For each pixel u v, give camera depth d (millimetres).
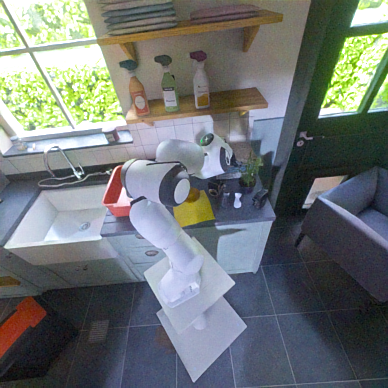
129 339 1606
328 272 1811
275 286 1773
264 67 1204
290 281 1790
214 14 847
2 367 1185
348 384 1317
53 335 1458
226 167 860
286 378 1365
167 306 944
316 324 1555
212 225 1223
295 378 1361
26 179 1696
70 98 3522
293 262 1904
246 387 1354
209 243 1416
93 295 1872
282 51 1150
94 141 1531
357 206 1556
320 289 1722
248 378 1383
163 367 1467
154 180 514
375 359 1387
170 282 929
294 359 1428
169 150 571
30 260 1403
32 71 3357
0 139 1523
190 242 746
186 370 1443
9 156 1523
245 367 1423
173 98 1084
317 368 1384
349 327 1523
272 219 1209
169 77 1019
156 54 1131
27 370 1341
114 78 1206
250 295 1742
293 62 1192
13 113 3657
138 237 1265
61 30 11185
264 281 1811
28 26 11305
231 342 1519
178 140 601
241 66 1194
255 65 1194
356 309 1598
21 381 1490
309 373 1371
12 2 9702
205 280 1010
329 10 1033
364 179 1599
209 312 1671
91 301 1837
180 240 744
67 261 1441
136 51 1117
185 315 911
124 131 1595
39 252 1331
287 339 1509
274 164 1713
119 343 1594
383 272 1259
